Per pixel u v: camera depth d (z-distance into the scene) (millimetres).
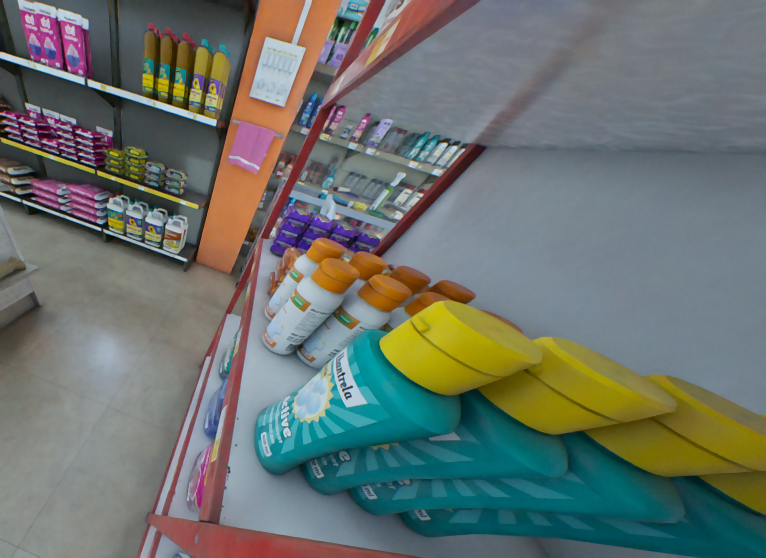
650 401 81
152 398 1178
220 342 864
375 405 115
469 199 457
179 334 1559
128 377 1234
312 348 324
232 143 1592
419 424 102
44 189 2042
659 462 96
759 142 184
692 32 116
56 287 1618
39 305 1452
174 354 1422
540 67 177
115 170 1745
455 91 263
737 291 188
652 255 233
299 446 175
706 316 196
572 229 297
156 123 1712
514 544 226
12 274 1080
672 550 111
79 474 883
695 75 141
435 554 204
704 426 87
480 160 467
